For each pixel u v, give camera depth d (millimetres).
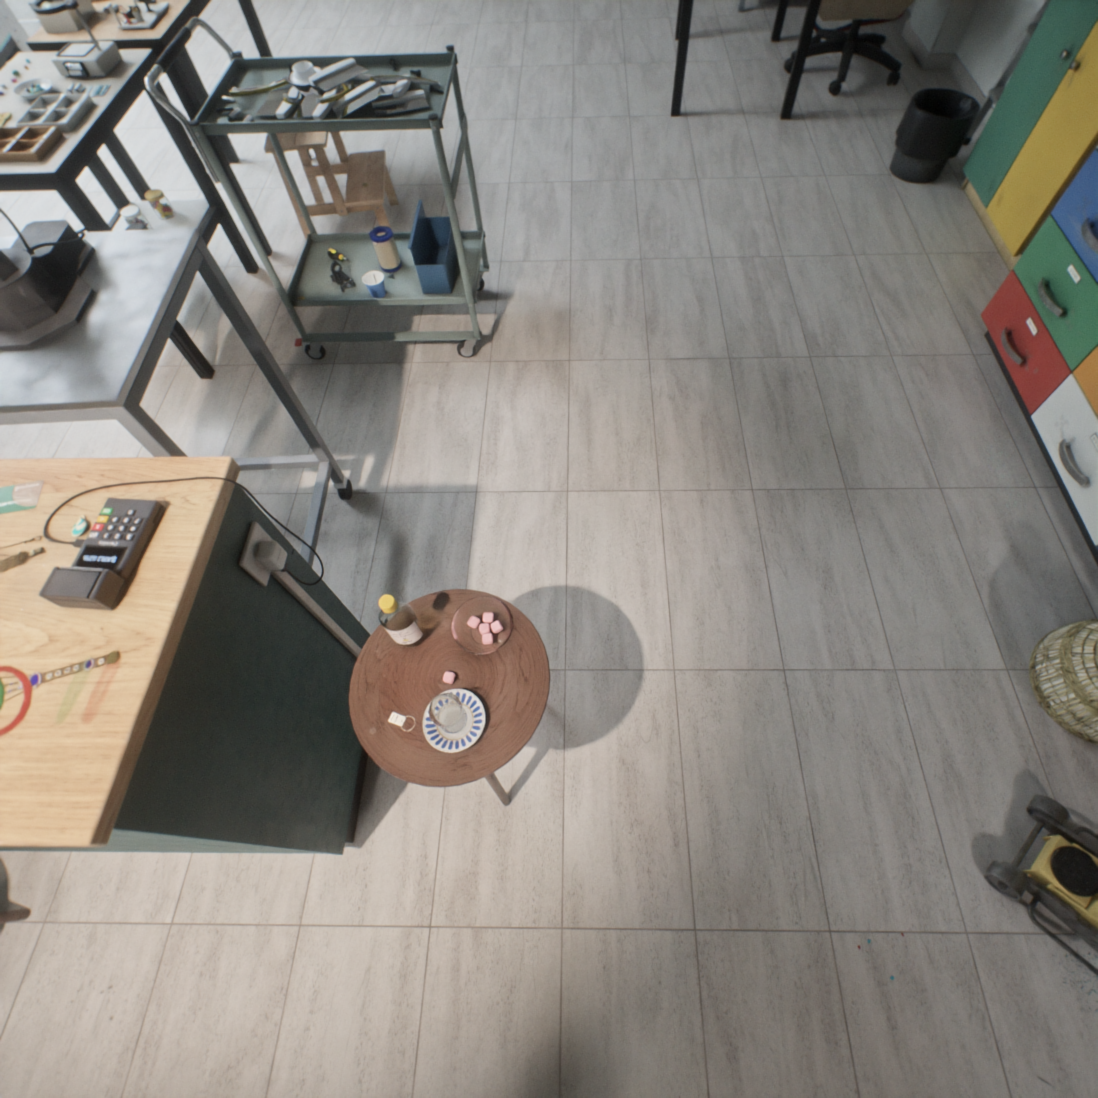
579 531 1896
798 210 2723
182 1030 1291
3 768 702
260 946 1363
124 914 1402
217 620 915
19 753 710
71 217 2849
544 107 3257
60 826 669
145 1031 1291
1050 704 1480
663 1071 1236
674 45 3591
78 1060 1270
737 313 2387
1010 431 2052
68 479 915
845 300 2409
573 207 2781
